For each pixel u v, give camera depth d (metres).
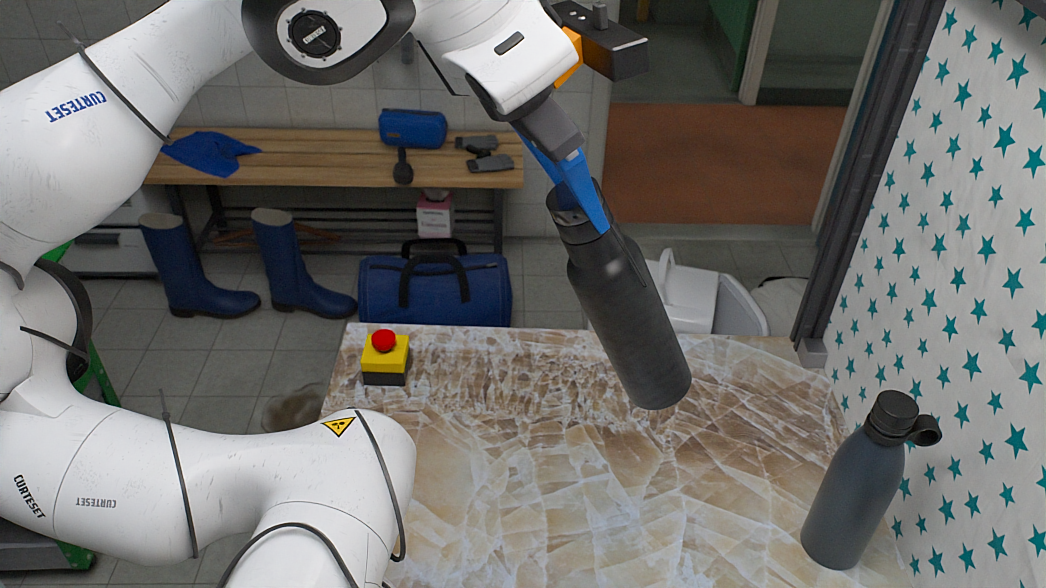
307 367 2.356
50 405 0.598
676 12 4.822
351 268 2.757
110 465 0.577
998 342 0.826
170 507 0.575
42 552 1.687
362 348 1.307
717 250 2.909
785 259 2.876
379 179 2.384
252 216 2.355
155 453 0.590
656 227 3.015
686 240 2.956
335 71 0.495
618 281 0.681
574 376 1.269
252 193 2.798
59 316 0.632
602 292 0.687
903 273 1.037
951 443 0.909
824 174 3.393
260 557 0.560
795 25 3.687
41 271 0.645
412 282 2.333
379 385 1.237
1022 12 0.803
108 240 2.481
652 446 1.156
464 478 1.100
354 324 1.355
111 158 0.537
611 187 3.254
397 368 1.212
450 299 2.324
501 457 1.132
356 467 0.624
